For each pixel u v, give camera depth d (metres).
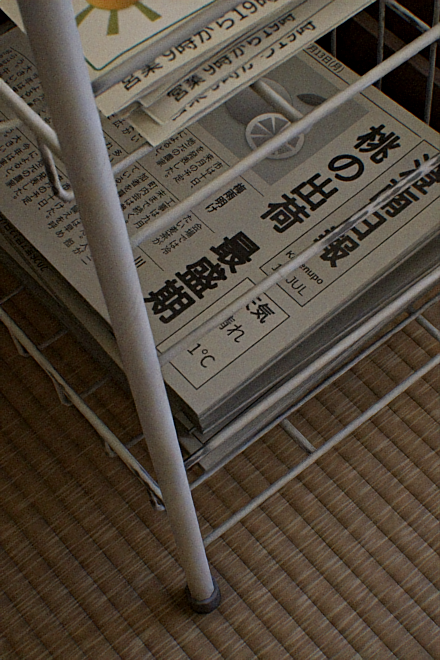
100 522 0.797
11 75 0.789
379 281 0.703
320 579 0.766
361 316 0.719
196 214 0.724
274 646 0.747
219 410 0.690
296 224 0.714
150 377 0.516
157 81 0.471
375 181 0.724
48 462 0.821
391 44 0.910
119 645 0.755
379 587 0.761
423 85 0.902
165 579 0.774
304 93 0.765
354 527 0.782
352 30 0.937
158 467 0.590
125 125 0.763
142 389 0.522
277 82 0.771
